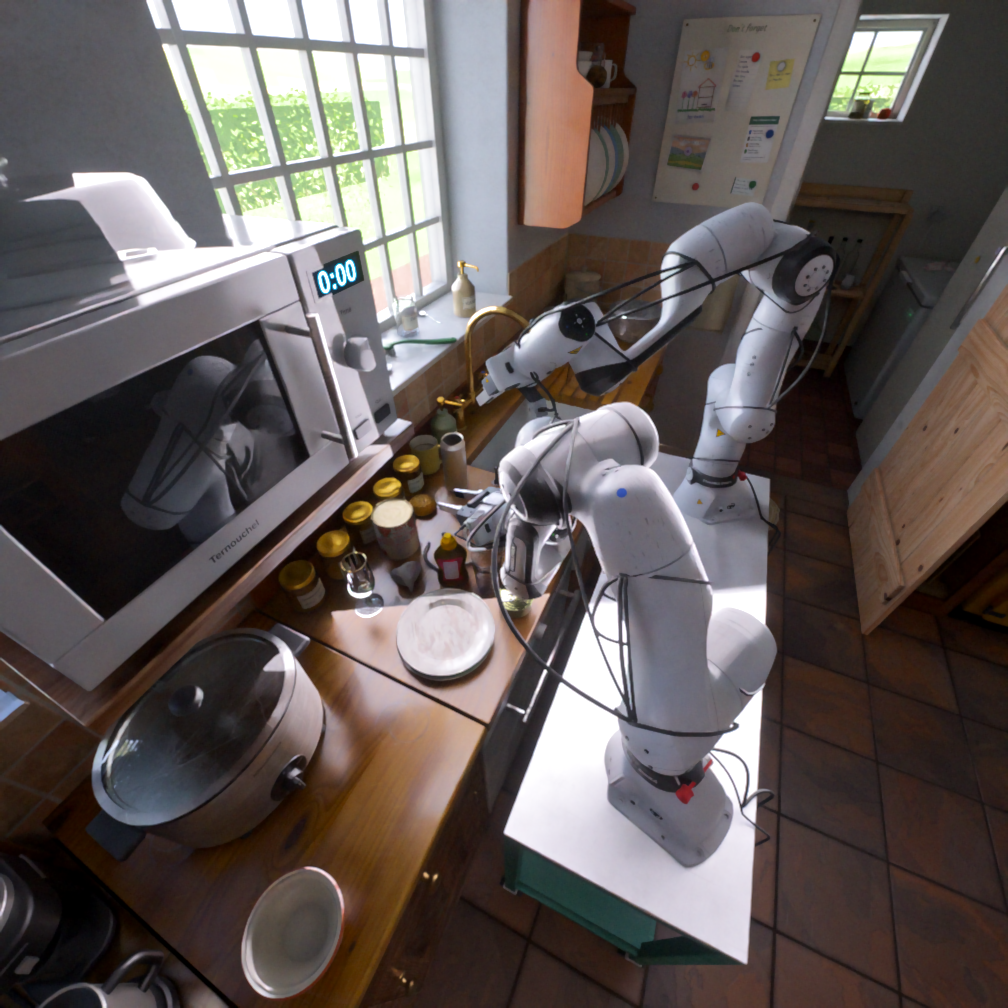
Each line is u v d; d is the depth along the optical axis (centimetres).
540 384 83.9
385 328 151.0
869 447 259.3
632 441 55.9
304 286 44.9
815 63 147.2
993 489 135.9
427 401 142.8
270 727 64.0
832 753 154.1
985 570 171.2
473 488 129.4
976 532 173.5
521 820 74.3
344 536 103.1
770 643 57.1
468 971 116.9
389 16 116.4
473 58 131.7
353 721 82.3
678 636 49.8
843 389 336.9
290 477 50.7
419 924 88.5
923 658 178.9
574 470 53.5
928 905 124.0
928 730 158.7
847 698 168.0
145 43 55.5
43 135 49.9
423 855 67.6
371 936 60.9
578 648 97.0
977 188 274.1
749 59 152.7
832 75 146.7
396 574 101.2
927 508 167.4
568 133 140.0
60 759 71.0
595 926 108.4
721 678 52.2
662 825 72.0
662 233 198.1
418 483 124.7
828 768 150.7
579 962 117.8
